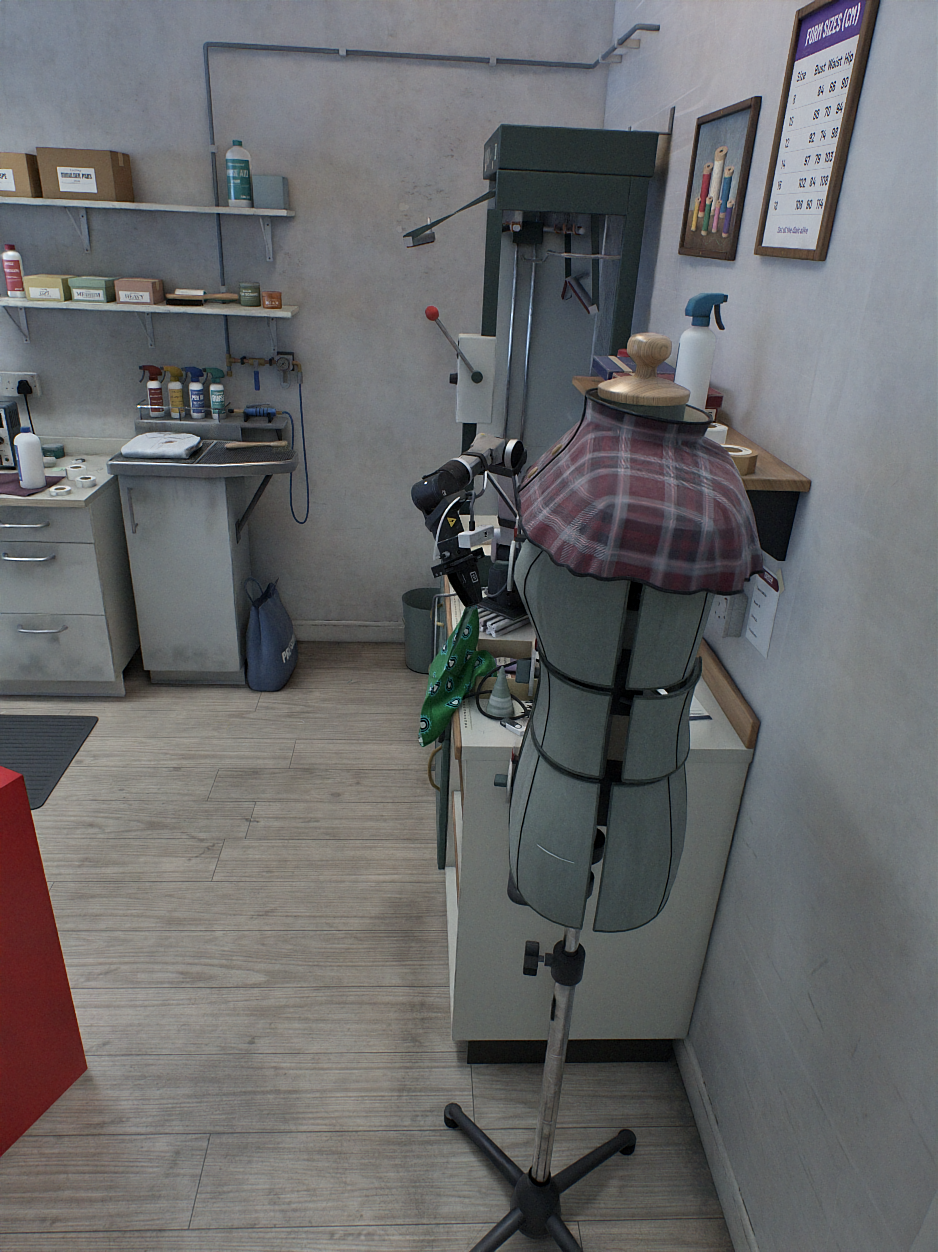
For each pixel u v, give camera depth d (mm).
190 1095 1808
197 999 2029
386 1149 1721
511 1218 1533
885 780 1122
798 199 1400
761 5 1586
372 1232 1579
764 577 1517
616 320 2298
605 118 2925
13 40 2779
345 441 3398
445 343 3251
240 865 2453
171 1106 1784
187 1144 1713
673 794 1032
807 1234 1313
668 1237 1593
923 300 1058
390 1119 1779
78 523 2902
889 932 1106
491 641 1801
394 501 3515
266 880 2402
